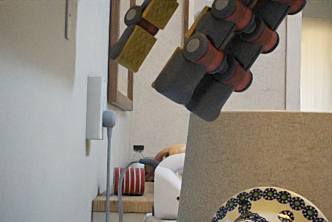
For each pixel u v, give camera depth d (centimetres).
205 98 32.9
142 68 239.2
